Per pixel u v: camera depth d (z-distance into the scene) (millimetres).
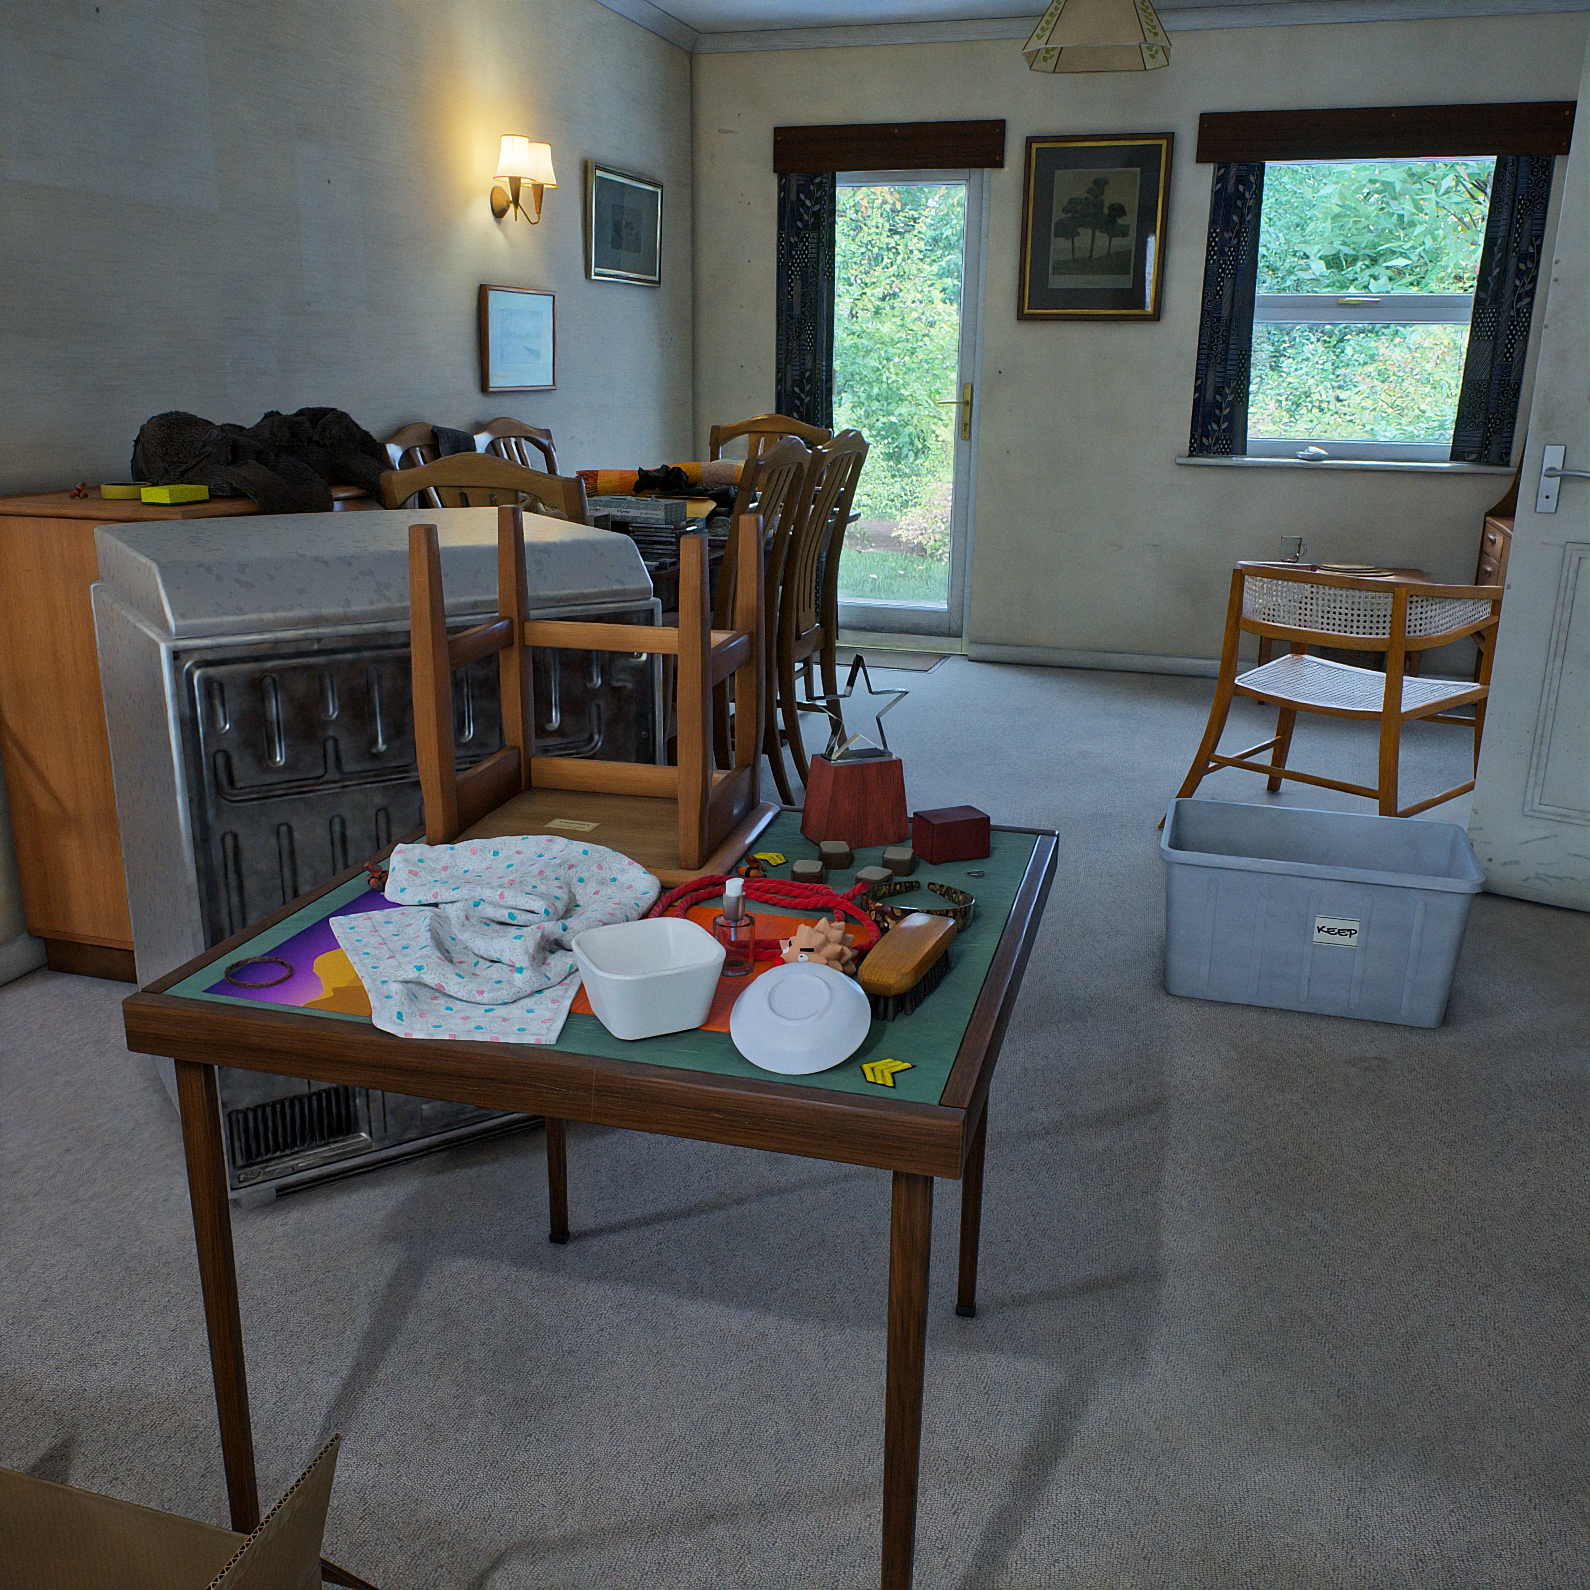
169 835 2092
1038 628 6235
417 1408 1810
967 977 1387
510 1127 2443
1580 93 3137
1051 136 5672
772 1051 1197
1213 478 5870
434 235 4294
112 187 3086
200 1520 1633
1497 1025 2901
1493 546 5330
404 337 4193
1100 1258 2131
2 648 2852
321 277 3798
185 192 3295
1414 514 5689
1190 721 5328
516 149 4448
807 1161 2378
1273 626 3782
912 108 5830
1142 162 5614
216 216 3399
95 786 2876
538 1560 1585
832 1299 2030
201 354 3394
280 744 2067
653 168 5758
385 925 1481
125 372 3171
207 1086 1352
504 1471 1710
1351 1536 1631
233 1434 1460
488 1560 1584
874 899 1569
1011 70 5688
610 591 2275
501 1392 1840
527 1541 1610
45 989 2980
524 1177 2321
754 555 1739
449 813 1682
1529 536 3383
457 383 4496
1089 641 6187
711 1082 1177
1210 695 5749
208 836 2044
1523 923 3434
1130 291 5760
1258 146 5494
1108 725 5254
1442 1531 1640
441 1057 1235
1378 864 3162
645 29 5564
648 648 1816
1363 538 5766
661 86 5757
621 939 1317
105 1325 1957
